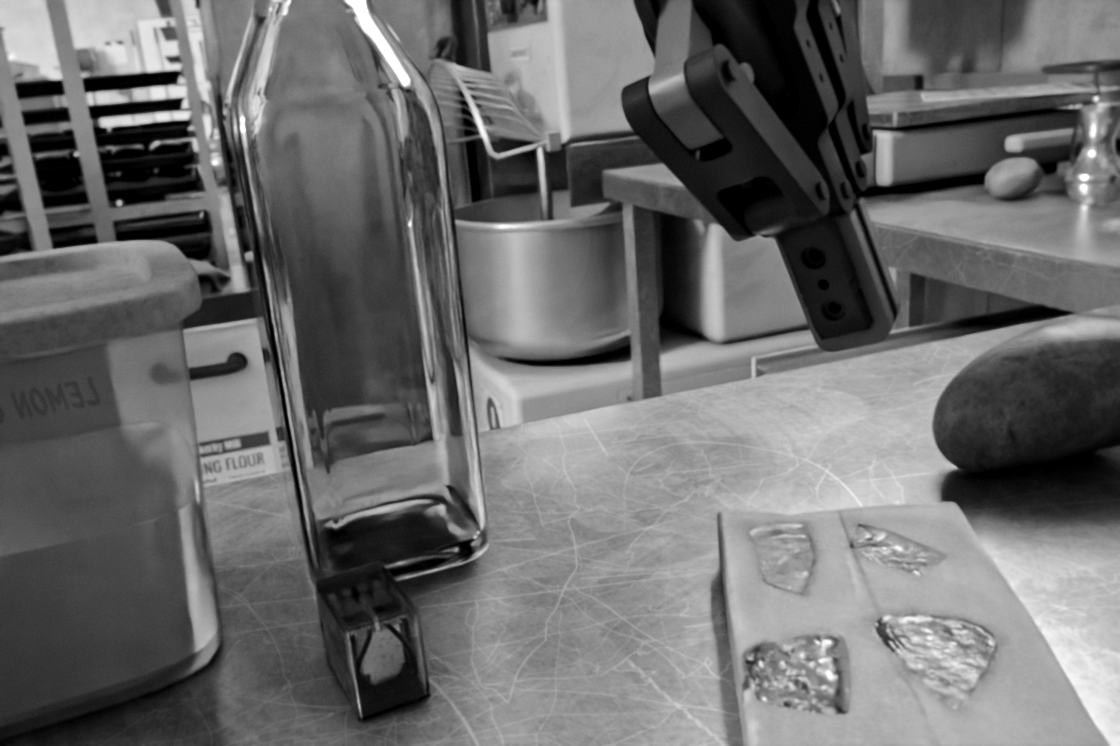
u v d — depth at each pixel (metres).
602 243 1.938
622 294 1.988
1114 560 0.317
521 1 1.831
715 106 0.219
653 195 1.529
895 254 1.011
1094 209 0.991
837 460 0.411
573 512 0.385
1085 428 0.366
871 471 0.397
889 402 0.469
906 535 0.305
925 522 0.312
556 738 0.258
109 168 2.316
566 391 1.963
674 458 0.427
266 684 0.292
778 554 0.302
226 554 0.376
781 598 0.278
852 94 0.273
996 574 0.280
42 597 0.267
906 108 1.160
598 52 1.836
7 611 0.264
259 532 0.392
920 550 0.296
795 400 0.483
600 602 0.320
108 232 2.328
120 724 0.280
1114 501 0.355
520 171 2.320
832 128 0.272
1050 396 0.362
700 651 0.289
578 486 0.408
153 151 2.835
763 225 0.255
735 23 0.233
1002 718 0.222
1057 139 1.148
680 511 0.378
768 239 2.072
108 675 0.282
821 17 0.263
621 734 0.257
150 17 11.380
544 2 1.816
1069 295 0.812
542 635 0.304
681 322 2.247
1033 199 1.075
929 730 0.221
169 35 2.573
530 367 2.080
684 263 2.180
